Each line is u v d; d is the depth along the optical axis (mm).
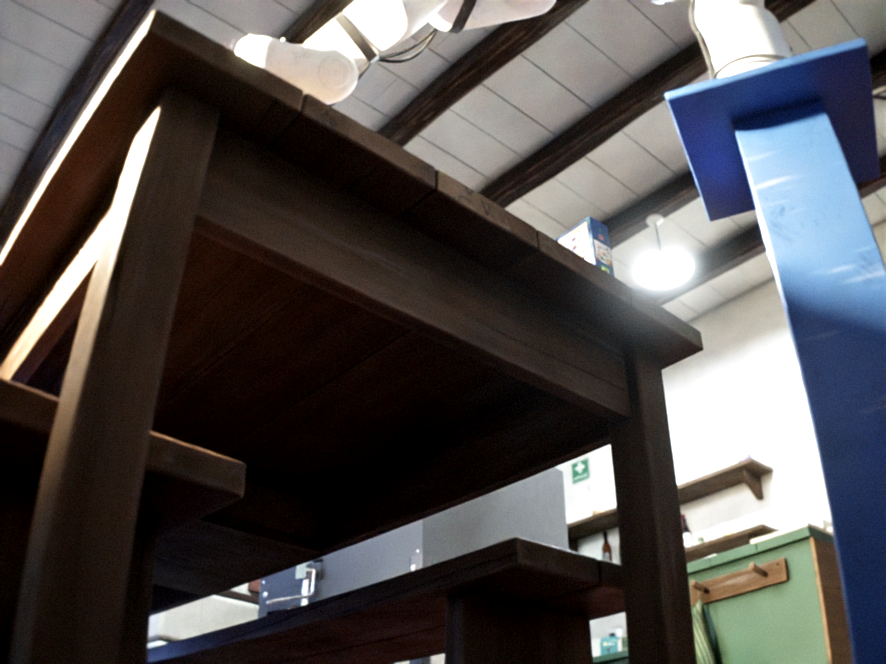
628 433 1043
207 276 980
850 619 564
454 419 1302
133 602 741
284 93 755
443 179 869
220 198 735
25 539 693
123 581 514
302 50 1001
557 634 1080
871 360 655
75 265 846
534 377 953
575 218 4216
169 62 703
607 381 1043
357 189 853
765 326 4571
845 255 713
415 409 1272
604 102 3545
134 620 734
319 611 1177
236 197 749
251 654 1422
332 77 1011
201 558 1580
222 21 3152
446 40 3265
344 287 803
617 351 1090
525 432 1218
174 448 709
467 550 2281
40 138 3493
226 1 3071
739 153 885
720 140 869
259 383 1204
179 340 1103
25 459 676
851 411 643
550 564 946
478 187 4021
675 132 3689
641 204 4036
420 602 1056
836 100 810
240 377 1189
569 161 3669
